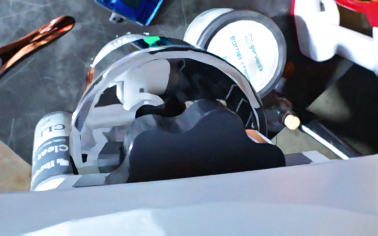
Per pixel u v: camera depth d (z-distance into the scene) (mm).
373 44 399
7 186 1501
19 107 458
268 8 501
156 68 130
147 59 129
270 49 442
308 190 61
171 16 470
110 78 128
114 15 446
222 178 73
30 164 491
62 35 441
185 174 99
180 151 97
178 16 472
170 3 463
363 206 51
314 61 554
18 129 468
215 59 134
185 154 98
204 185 70
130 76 129
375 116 1933
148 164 97
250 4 492
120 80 129
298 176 68
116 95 129
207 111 98
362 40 416
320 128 465
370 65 404
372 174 64
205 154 99
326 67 564
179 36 483
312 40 495
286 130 1789
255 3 493
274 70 454
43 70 450
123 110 130
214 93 135
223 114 98
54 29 428
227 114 98
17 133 470
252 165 103
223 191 65
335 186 61
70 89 469
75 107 137
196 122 97
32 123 471
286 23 517
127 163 103
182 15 473
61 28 432
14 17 415
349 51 433
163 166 98
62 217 60
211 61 134
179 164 98
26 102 458
